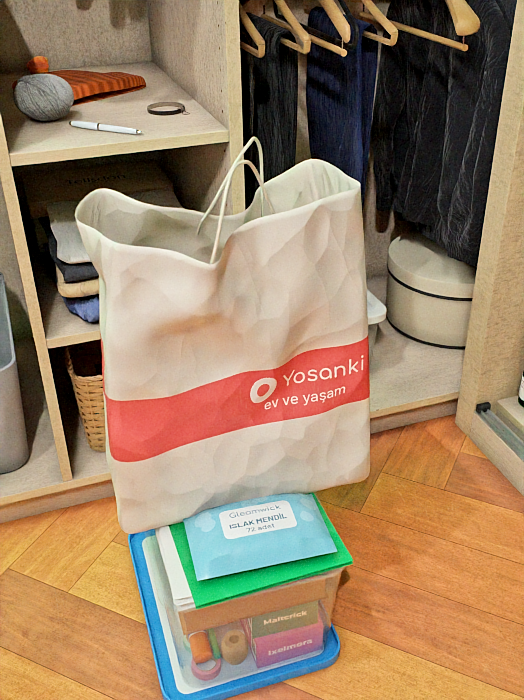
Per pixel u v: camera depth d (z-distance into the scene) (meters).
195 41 1.326
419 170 1.704
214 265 0.891
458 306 1.785
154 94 1.441
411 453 1.658
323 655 1.231
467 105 1.512
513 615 1.298
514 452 1.544
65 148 1.164
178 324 0.947
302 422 1.149
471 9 1.348
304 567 1.102
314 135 1.666
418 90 1.695
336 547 1.133
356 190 1.024
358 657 1.232
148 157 1.801
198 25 1.289
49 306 1.411
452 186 1.594
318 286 1.030
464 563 1.395
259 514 1.129
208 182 1.425
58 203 1.526
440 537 1.449
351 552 1.420
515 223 1.442
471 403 1.661
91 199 1.014
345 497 1.545
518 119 1.337
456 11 1.342
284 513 1.130
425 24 1.606
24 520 1.506
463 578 1.366
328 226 1.018
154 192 1.568
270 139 1.464
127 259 0.899
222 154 1.298
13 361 1.389
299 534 1.100
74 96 1.370
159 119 1.295
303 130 1.898
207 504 1.165
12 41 1.590
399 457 1.648
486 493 1.549
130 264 0.903
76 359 1.828
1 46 1.588
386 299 1.990
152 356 0.973
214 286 0.917
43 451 1.546
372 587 1.351
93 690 1.192
